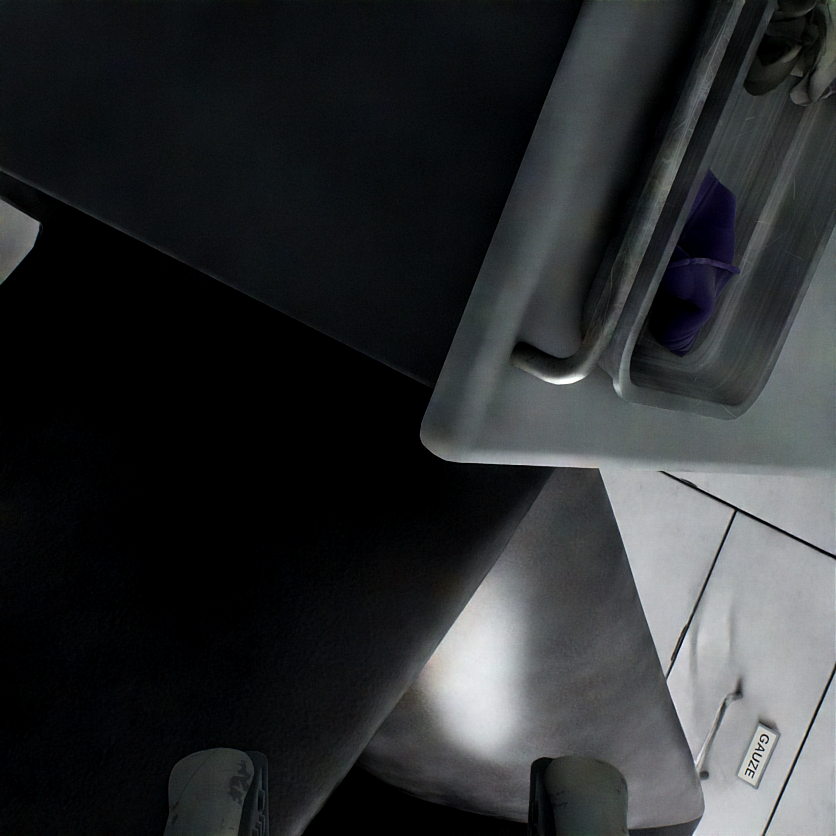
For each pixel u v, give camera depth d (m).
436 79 0.837
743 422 1.021
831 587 2.166
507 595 1.416
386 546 1.282
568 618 1.461
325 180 0.864
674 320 0.857
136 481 1.351
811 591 2.178
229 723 1.241
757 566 2.211
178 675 1.266
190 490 1.337
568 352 0.836
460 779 1.633
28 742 1.265
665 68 0.805
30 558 1.339
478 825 1.754
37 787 1.247
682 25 0.802
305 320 0.866
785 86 0.892
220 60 0.896
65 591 1.318
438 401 0.802
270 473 1.329
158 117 0.912
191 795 0.275
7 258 1.904
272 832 1.213
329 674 1.246
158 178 0.911
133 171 0.918
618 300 0.776
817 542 2.177
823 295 1.039
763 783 2.196
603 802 0.276
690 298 0.847
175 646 1.277
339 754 1.238
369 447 1.323
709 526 2.242
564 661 1.503
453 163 0.831
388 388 1.345
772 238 0.930
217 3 0.898
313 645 1.257
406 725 1.553
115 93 0.926
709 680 2.233
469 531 1.282
